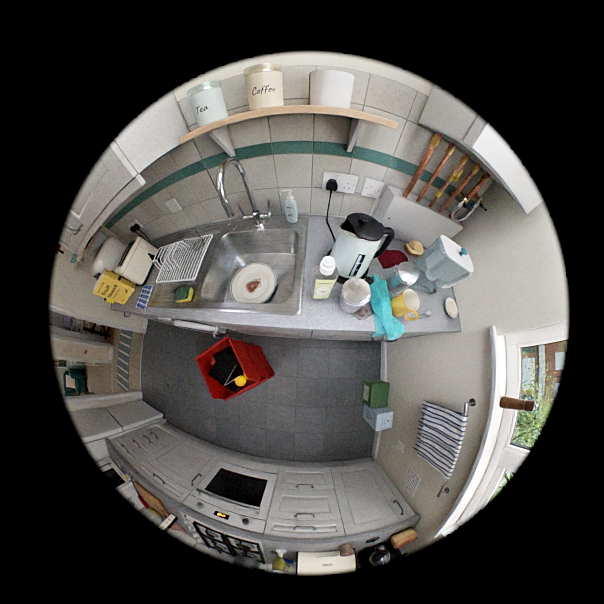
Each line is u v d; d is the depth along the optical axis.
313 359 1.305
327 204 0.551
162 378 1.156
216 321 0.467
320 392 1.223
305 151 0.312
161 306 0.473
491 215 0.219
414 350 0.846
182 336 1.316
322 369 1.281
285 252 0.735
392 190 0.382
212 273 0.555
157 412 0.950
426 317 0.486
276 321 0.472
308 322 0.474
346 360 1.306
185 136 0.116
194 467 0.549
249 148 0.280
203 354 0.747
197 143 0.198
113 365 1.070
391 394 1.030
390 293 0.509
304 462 0.995
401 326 0.466
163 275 0.526
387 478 0.616
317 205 0.561
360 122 0.154
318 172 0.396
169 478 0.314
